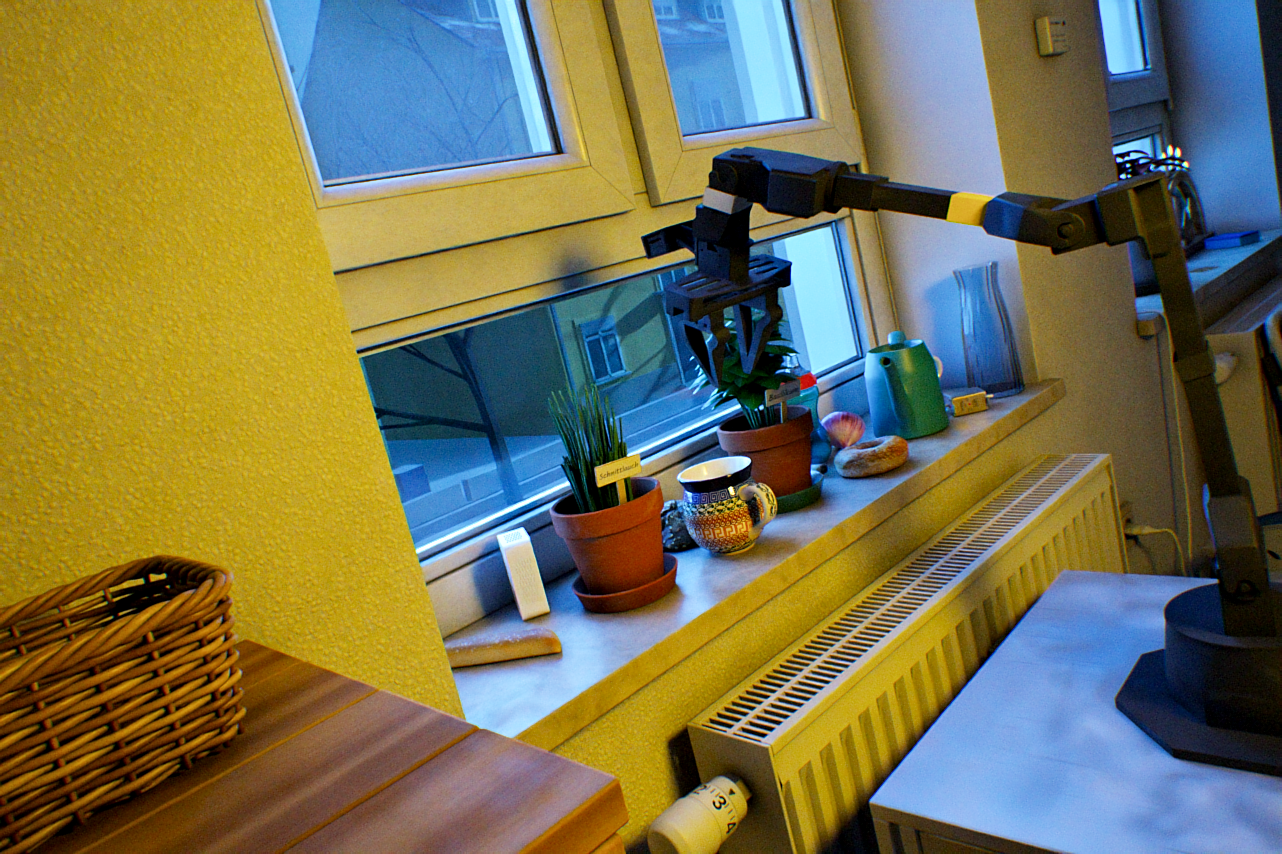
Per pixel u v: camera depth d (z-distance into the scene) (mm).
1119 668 886
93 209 590
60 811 404
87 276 586
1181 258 711
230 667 462
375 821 362
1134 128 2430
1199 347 721
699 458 1287
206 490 630
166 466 613
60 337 575
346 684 505
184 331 624
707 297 888
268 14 883
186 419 623
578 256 1154
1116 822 690
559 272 1133
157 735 431
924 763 815
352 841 352
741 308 988
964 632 1049
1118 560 1347
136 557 599
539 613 1002
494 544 1063
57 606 514
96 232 590
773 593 980
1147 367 1805
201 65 637
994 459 1378
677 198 1245
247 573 646
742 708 887
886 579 1097
